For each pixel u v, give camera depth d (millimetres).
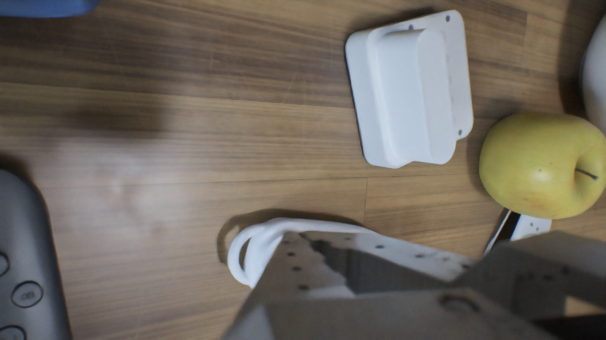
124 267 191
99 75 174
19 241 144
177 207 200
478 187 321
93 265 184
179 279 206
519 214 331
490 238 339
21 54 160
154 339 203
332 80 236
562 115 280
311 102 231
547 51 344
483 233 333
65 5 126
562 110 369
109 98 178
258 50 210
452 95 263
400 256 86
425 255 87
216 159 207
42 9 133
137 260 194
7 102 159
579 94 380
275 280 72
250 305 61
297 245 96
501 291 61
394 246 94
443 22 249
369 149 248
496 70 312
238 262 206
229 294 221
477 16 293
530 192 273
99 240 184
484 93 309
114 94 179
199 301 213
